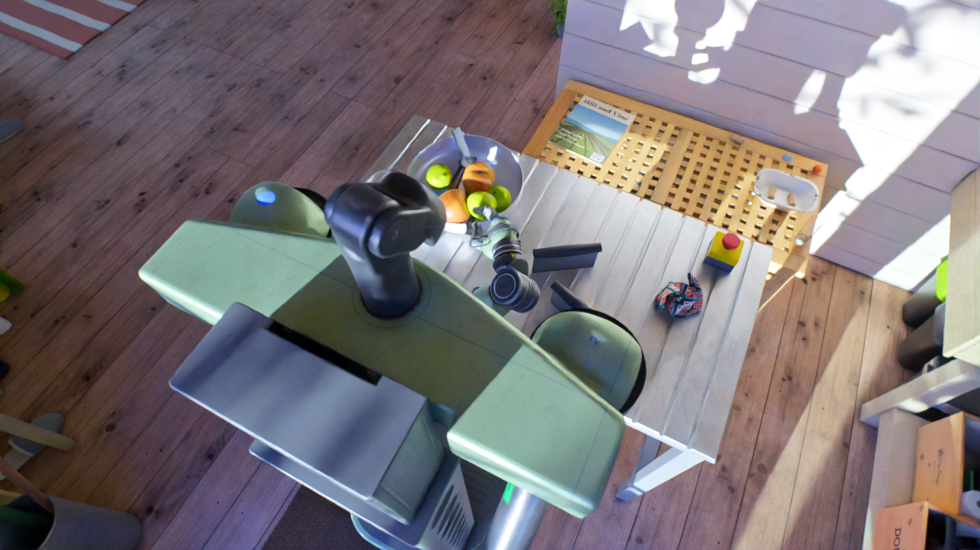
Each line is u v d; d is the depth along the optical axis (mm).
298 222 659
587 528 1657
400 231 451
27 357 1962
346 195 436
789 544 1627
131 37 2980
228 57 2873
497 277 992
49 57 2898
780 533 1643
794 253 1599
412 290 546
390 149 1457
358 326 550
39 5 3157
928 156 1637
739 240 1199
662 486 1720
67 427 1825
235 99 2695
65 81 2787
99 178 2425
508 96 2693
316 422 440
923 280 2021
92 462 1764
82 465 1758
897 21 1394
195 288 574
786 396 1873
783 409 1849
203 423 1834
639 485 1454
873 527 1521
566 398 509
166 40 2960
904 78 1496
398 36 2955
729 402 1085
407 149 1470
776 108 1758
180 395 1886
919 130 1590
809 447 1780
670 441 1057
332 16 3058
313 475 646
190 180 2413
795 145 1833
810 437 1798
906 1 1349
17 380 1915
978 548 1331
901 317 2032
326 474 418
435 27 2995
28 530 1388
